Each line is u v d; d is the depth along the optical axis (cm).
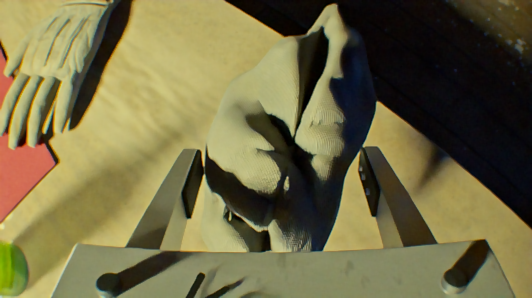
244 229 15.5
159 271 7.3
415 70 124.4
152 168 31.5
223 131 15.2
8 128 32.4
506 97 122.0
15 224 29.3
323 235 16.2
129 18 37.4
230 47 35.8
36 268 28.0
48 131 32.7
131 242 10.8
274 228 15.1
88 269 7.2
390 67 124.5
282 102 14.6
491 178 111.0
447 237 29.6
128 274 7.2
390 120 33.3
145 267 7.4
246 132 14.3
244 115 15.7
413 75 123.6
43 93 31.0
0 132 31.0
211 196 16.2
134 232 11.2
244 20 37.0
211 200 16.5
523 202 107.9
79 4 34.8
